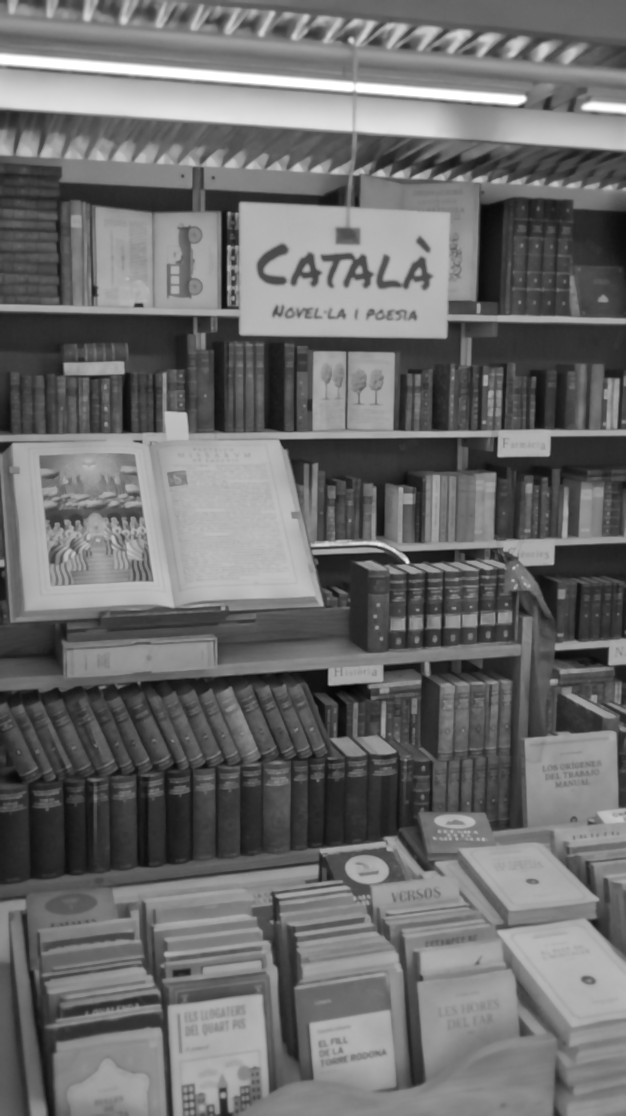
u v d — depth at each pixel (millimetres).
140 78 3024
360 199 3889
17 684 2070
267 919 1844
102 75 2879
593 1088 1520
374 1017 1508
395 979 1541
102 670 2083
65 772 2135
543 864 1864
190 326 4027
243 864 2248
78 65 2616
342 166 4124
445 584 2294
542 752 2251
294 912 1675
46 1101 1504
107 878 2174
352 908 1686
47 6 2384
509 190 4278
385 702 4201
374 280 1142
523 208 4040
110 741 2153
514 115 3192
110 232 3723
